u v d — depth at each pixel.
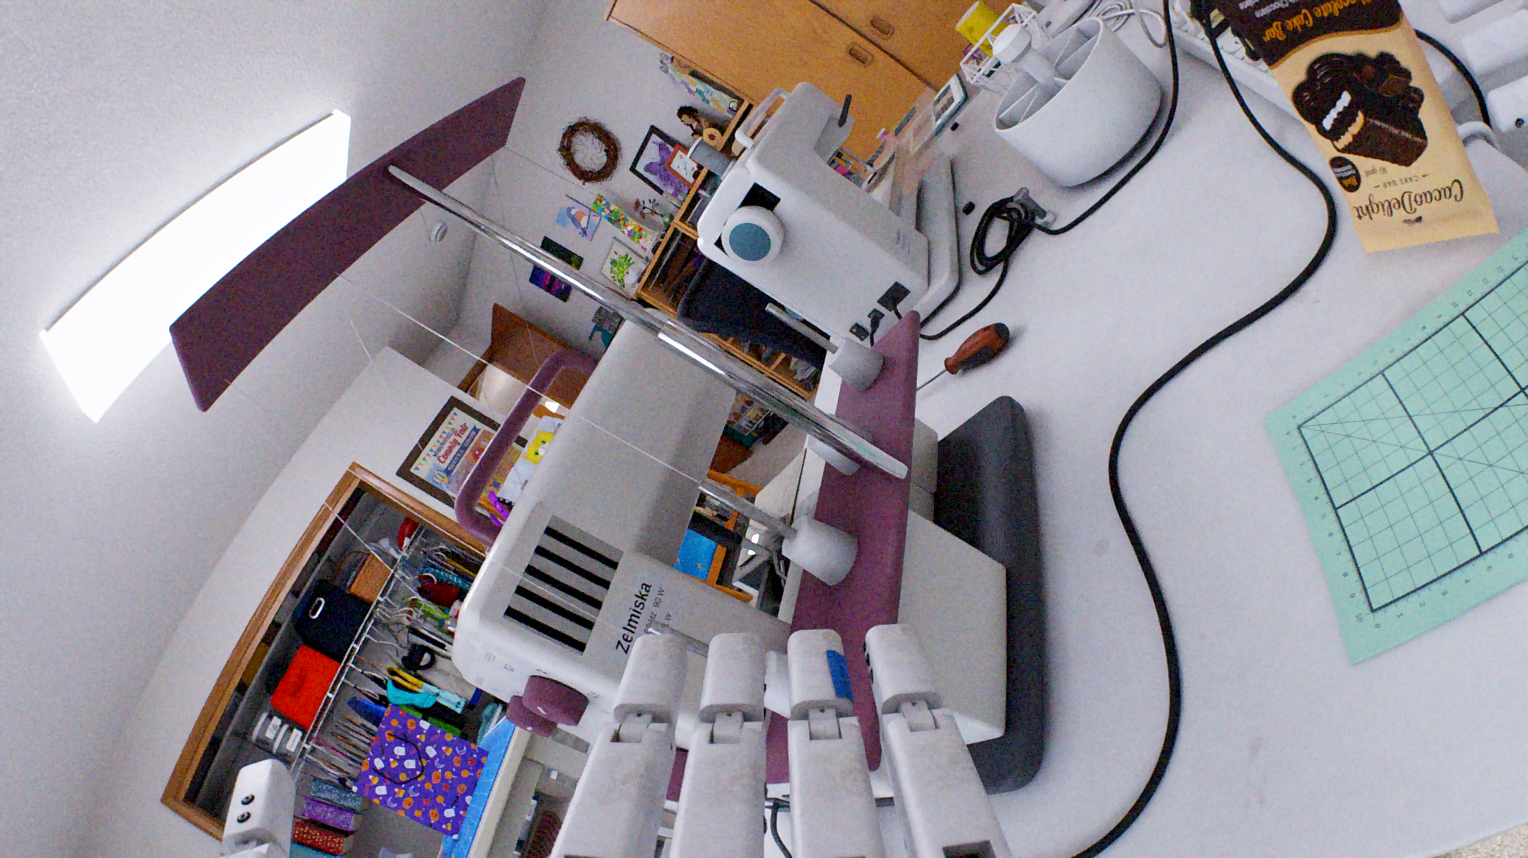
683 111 2.627
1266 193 0.291
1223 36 0.335
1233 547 0.233
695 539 2.956
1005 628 0.309
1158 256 0.371
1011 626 0.311
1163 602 0.252
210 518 1.823
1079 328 0.423
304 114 1.331
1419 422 0.162
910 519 0.310
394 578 2.945
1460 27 0.155
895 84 1.948
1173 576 0.257
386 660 2.859
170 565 1.590
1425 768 0.112
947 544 0.317
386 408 2.879
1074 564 0.322
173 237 0.992
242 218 1.245
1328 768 0.145
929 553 0.305
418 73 1.803
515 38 2.333
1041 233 0.543
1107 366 0.375
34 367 0.689
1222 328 0.293
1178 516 0.271
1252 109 0.324
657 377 0.357
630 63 2.589
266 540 2.195
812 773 0.099
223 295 0.151
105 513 1.120
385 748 0.941
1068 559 0.329
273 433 2.149
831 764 0.101
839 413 0.421
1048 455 0.390
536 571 0.259
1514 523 0.111
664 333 0.260
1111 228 0.439
